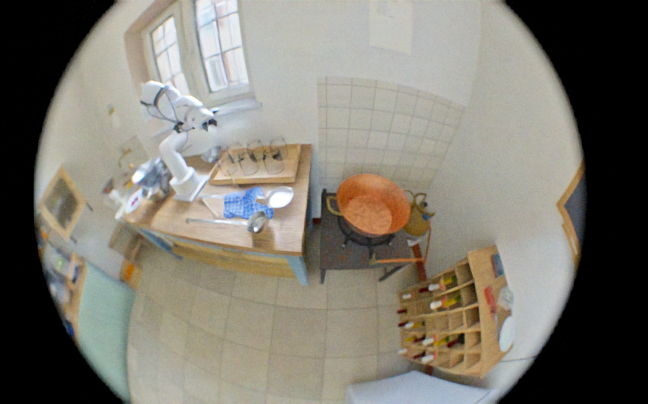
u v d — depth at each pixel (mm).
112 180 877
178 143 515
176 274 1123
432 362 341
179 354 571
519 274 180
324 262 774
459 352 218
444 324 434
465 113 543
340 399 454
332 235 878
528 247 168
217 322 879
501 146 335
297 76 590
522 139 192
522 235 216
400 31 343
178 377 380
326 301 1034
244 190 642
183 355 578
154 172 535
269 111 733
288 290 1105
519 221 244
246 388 502
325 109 707
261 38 435
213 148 842
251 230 496
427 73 467
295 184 648
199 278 1130
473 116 484
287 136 847
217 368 586
